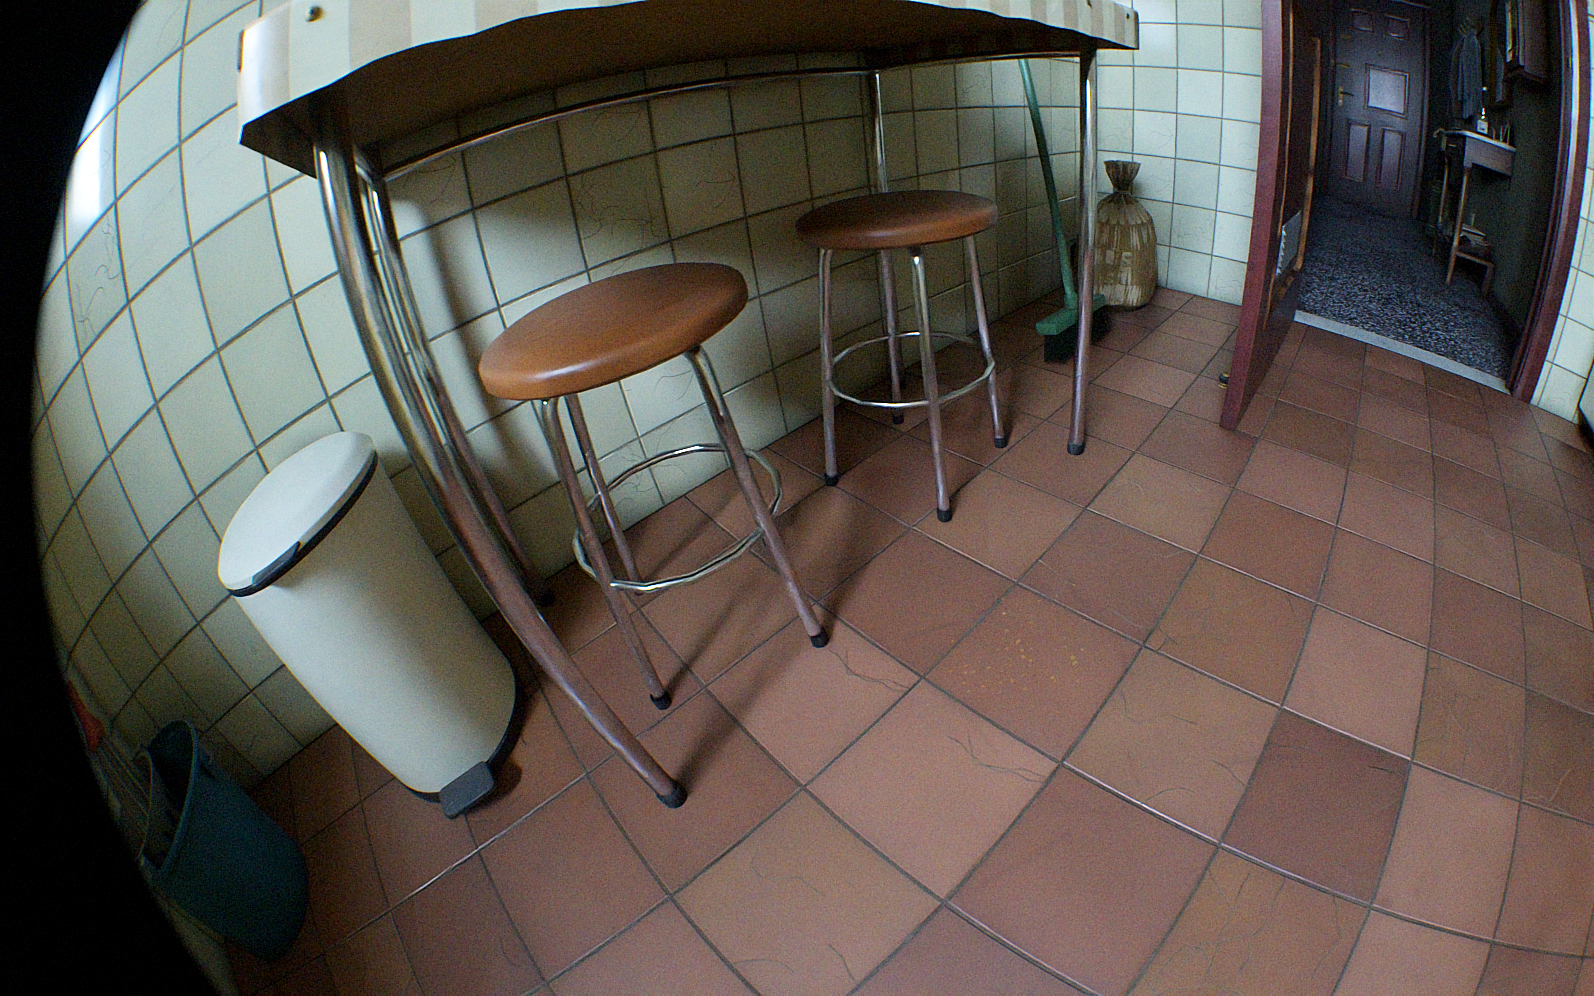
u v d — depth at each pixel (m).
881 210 0.745
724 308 0.488
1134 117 1.622
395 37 0.132
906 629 0.735
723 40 0.592
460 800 0.421
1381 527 0.807
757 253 0.969
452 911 0.320
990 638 0.716
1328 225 3.046
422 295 0.538
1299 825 0.442
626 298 0.495
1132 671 0.652
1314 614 0.684
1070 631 0.715
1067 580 0.792
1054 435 1.110
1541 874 0.253
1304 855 0.411
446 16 0.150
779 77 0.801
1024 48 0.745
